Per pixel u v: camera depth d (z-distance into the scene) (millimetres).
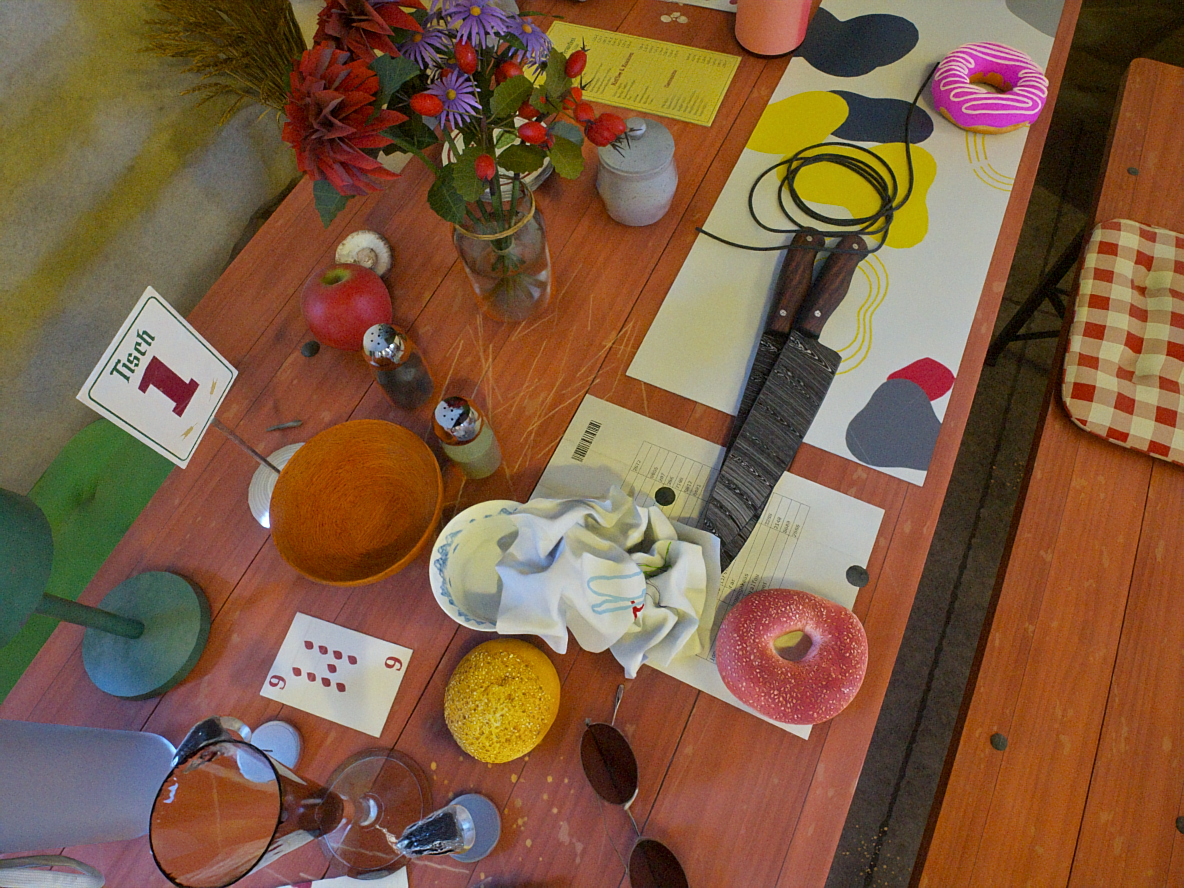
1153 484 788
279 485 484
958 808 667
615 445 536
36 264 1206
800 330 545
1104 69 1551
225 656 488
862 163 635
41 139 1134
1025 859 644
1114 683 703
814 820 421
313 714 468
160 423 396
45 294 1240
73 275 1274
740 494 500
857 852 1064
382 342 496
